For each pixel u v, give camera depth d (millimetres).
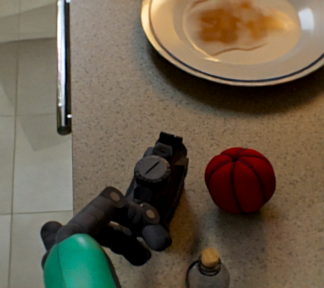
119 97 1015
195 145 970
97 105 1007
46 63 2339
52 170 2105
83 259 646
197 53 1050
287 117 999
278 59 1049
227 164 873
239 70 1028
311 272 867
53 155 2135
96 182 935
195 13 1104
